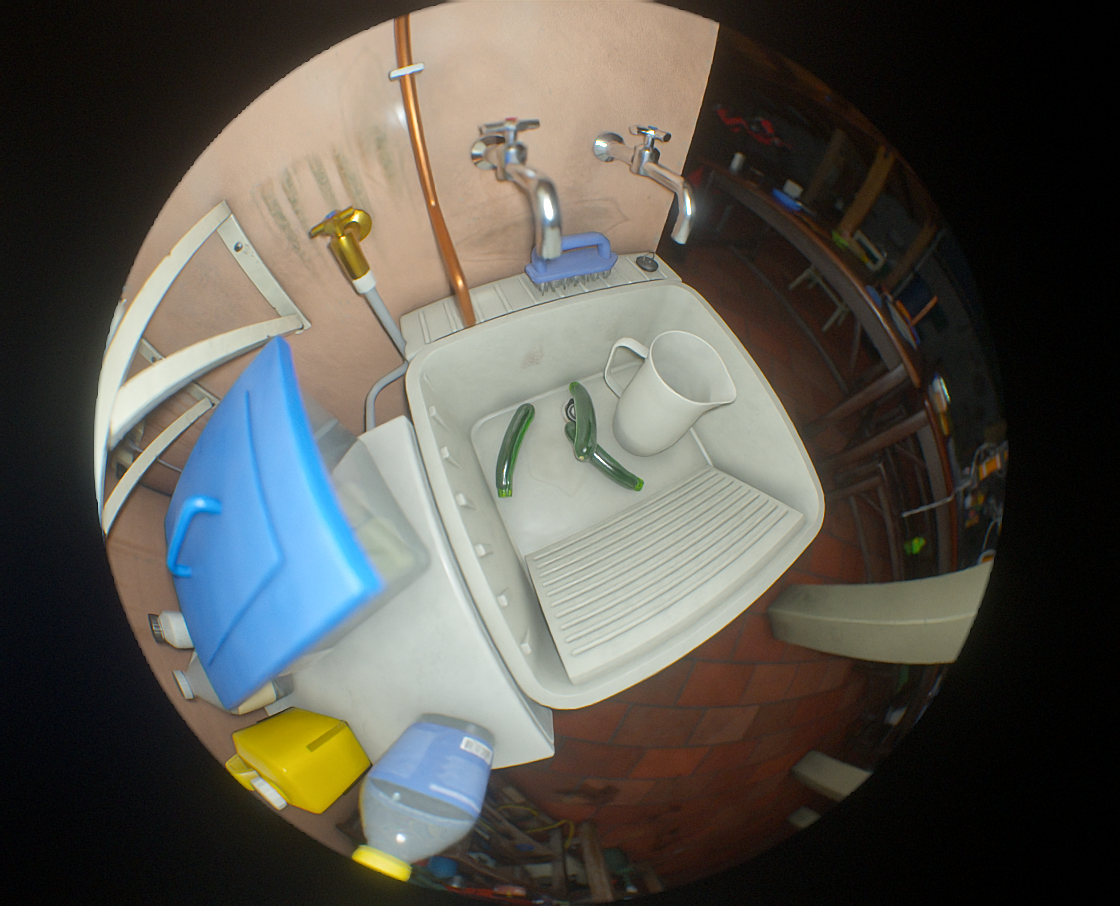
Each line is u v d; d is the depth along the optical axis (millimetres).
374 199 200
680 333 368
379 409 574
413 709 195
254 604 80
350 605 93
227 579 77
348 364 415
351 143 113
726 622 255
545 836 376
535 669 255
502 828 278
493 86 113
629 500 518
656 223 400
